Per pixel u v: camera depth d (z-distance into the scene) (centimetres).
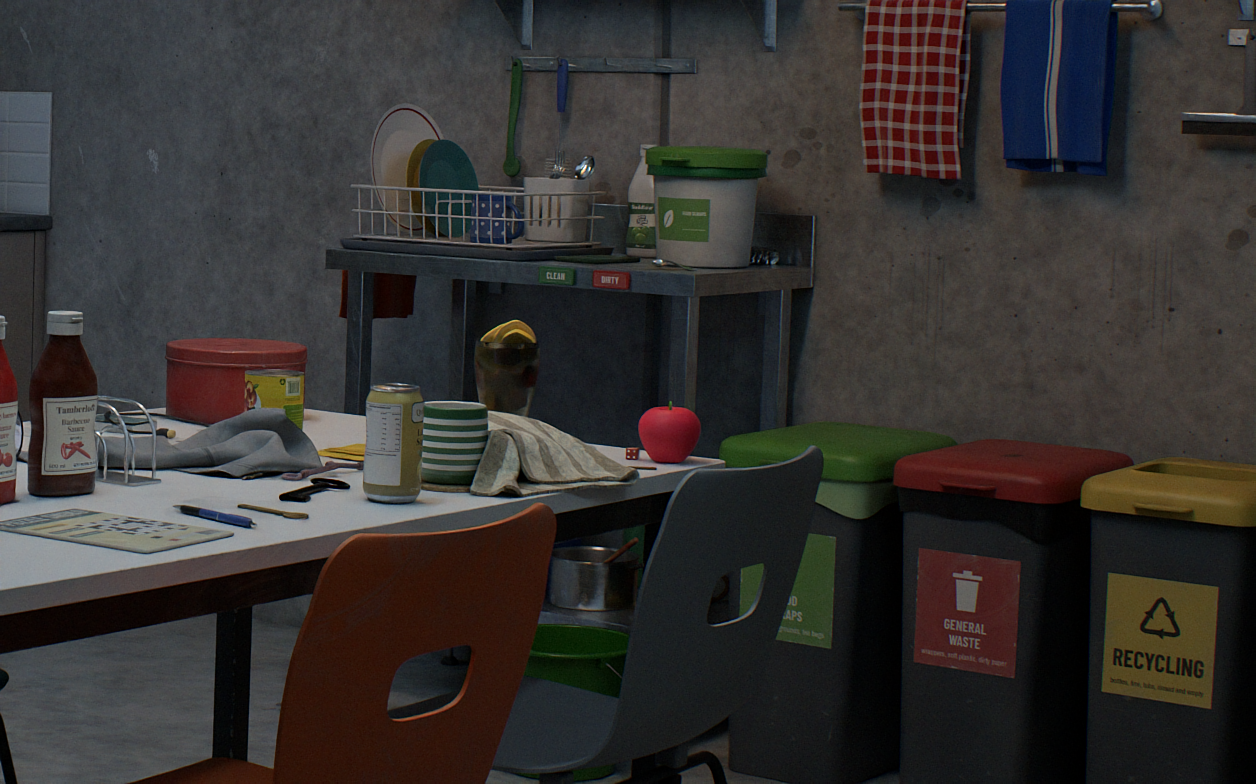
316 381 557.8
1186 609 376.2
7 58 625.8
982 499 399.6
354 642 220.0
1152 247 423.3
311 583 261.9
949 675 406.0
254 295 570.3
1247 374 411.1
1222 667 372.2
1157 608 379.7
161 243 590.1
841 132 466.8
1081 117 425.5
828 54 468.5
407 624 223.7
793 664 427.1
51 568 233.2
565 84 504.5
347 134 551.0
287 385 314.2
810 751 425.0
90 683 501.8
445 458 286.4
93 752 446.7
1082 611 408.4
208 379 343.9
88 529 252.6
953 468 403.3
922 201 455.0
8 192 625.1
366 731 224.6
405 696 495.2
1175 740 378.0
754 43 479.8
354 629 219.5
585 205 488.7
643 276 445.3
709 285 441.9
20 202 622.1
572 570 465.4
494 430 288.0
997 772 400.1
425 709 300.7
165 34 588.5
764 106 478.5
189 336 584.3
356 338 495.8
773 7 476.4
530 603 240.2
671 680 268.8
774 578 280.6
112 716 474.3
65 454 276.2
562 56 511.3
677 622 266.0
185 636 549.8
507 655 239.2
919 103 446.8
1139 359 425.1
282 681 507.2
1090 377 431.7
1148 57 423.4
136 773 432.8
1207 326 416.2
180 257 586.0
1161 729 379.7
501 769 273.1
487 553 228.9
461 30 529.1
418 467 277.0
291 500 277.9
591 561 481.0
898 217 458.5
